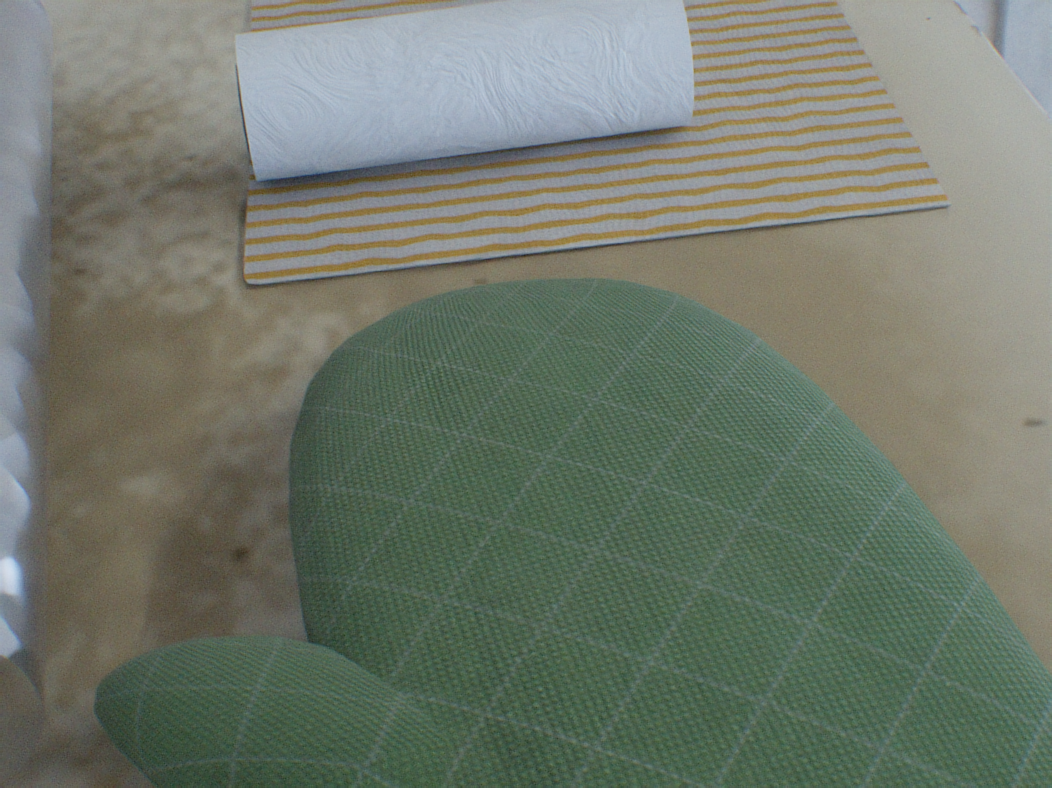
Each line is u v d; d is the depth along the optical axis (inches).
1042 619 14.77
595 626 13.23
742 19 23.65
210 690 13.29
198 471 17.04
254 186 21.07
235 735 12.92
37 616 14.23
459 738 12.65
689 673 12.81
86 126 22.65
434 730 12.74
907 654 12.98
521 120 20.51
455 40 20.28
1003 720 12.55
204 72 23.62
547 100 20.41
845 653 12.95
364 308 19.02
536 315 16.74
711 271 19.13
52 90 23.50
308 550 14.71
